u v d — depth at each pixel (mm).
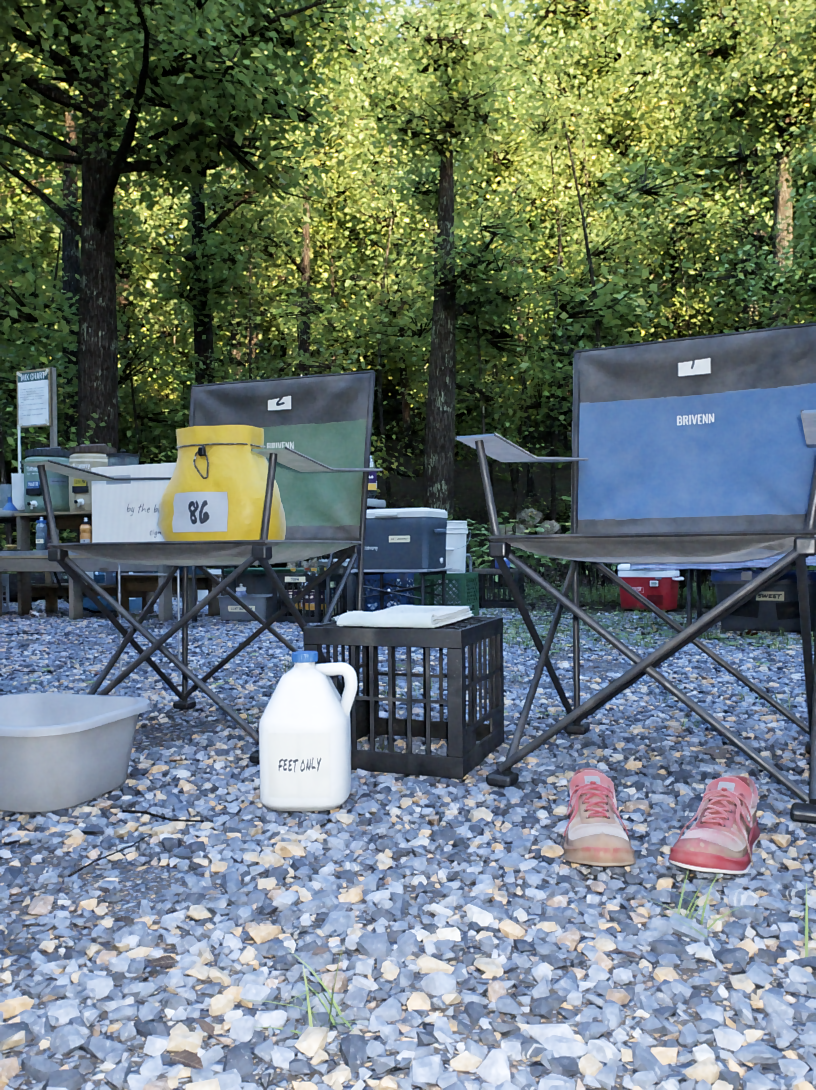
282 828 1381
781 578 4331
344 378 2368
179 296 15257
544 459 1813
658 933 980
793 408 1913
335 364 11271
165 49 9197
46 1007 847
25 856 1282
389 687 1697
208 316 15865
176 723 2262
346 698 1506
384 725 2046
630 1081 718
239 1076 729
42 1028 804
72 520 6436
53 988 874
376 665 2050
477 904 1078
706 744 1913
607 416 2092
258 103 9358
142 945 985
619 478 2069
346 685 1508
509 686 2733
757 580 1391
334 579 5373
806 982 889
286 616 5316
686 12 32715
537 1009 826
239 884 1159
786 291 8755
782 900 1078
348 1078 736
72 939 991
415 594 5470
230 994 865
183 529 2053
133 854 1270
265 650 3829
